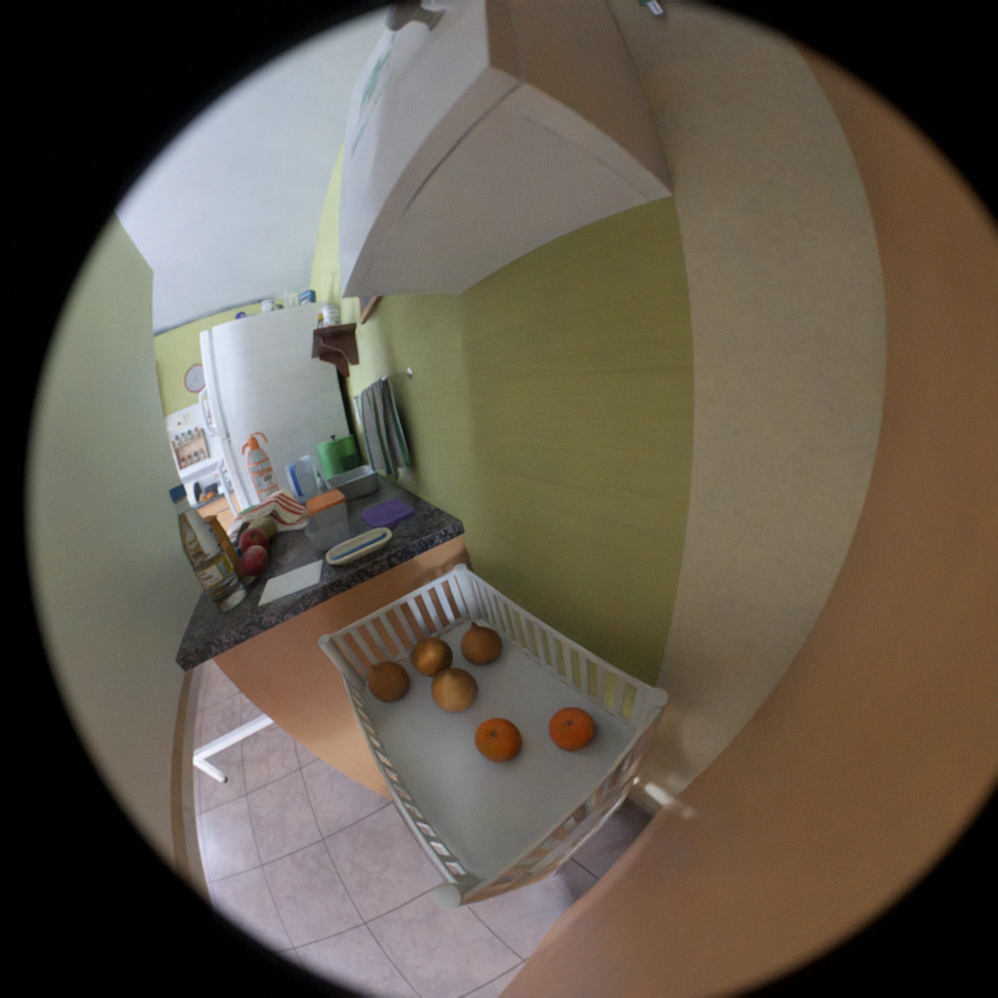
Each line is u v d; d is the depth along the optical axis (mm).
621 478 263
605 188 124
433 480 604
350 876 291
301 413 957
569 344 245
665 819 306
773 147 61
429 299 378
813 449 141
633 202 140
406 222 133
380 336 585
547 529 373
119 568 129
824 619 144
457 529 559
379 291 242
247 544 434
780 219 91
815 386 126
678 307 167
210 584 278
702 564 232
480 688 413
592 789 180
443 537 540
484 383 355
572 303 224
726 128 69
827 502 143
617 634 350
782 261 106
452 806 234
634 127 82
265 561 424
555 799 246
